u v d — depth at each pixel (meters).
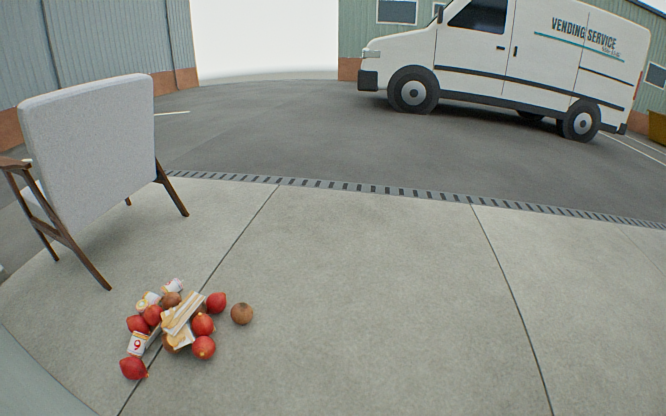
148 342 0.645
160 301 0.788
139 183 1.084
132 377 0.539
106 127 0.780
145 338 0.644
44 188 0.617
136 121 0.923
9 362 0.234
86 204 0.801
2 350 0.259
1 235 1.128
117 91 0.762
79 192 0.751
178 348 0.638
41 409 0.169
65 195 0.691
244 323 0.755
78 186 0.739
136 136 0.957
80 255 0.754
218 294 0.799
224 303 0.796
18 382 0.187
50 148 0.578
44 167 0.576
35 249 1.041
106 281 0.835
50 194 0.630
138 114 0.918
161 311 0.717
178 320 0.671
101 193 0.865
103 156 0.815
